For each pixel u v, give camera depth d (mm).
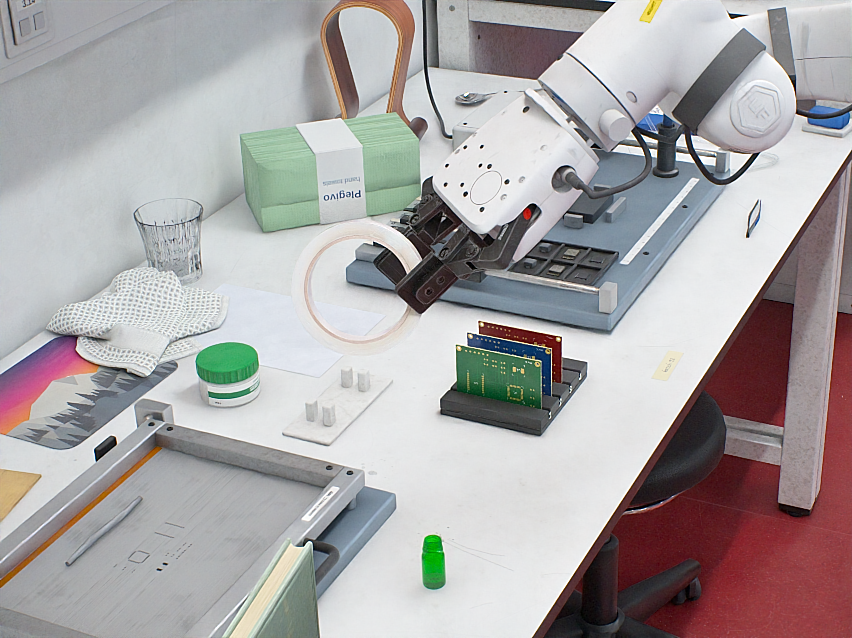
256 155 2145
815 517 2812
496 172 1134
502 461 1635
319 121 2245
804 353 2662
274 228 2170
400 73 2375
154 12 2034
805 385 2688
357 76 2567
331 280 2031
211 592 1396
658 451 1657
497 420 1691
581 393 1753
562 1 2617
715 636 2531
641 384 1766
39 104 1861
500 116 1172
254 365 1751
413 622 1406
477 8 2698
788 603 2599
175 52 2092
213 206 2244
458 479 1608
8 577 1426
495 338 1712
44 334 1925
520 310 1909
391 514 1554
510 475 1612
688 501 2871
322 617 1417
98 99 1961
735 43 1120
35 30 1705
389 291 1997
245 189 2255
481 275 1919
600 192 1095
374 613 1419
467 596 1437
